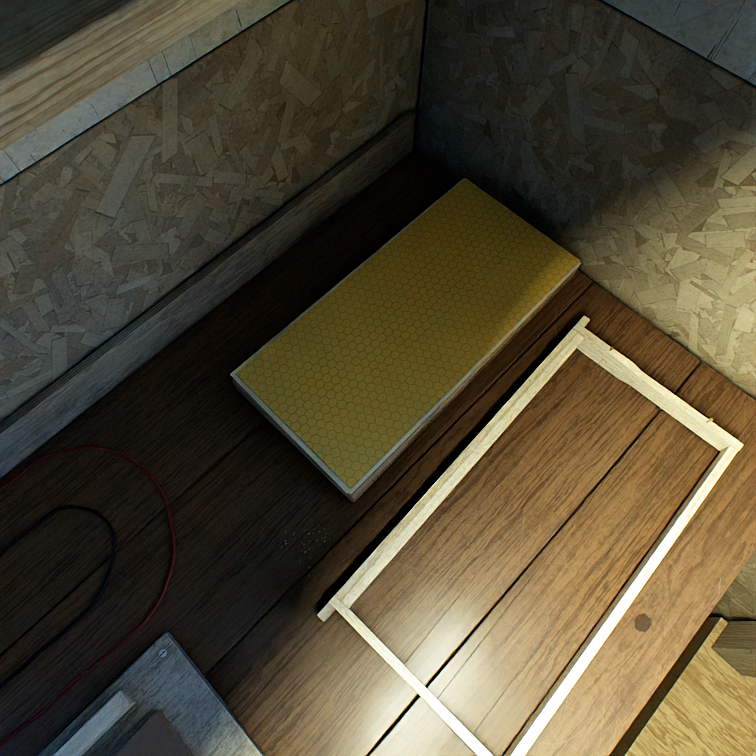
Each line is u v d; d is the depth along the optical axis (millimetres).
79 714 602
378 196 868
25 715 602
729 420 722
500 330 732
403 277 765
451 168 901
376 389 702
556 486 691
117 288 656
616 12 556
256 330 780
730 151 566
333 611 626
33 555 666
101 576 656
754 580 1061
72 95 209
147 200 601
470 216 804
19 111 199
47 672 618
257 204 739
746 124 538
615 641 624
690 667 1143
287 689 609
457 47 729
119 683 602
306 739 591
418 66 794
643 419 723
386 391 700
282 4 559
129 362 739
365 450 671
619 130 640
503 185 839
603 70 606
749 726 1102
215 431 723
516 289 756
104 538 673
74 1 203
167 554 665
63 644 629
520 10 630
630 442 712
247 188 704
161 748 566
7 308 564
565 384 743
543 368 719
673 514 677
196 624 635
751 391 756
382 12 669
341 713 600
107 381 732
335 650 623
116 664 620
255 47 571
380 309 746
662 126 600
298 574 655
